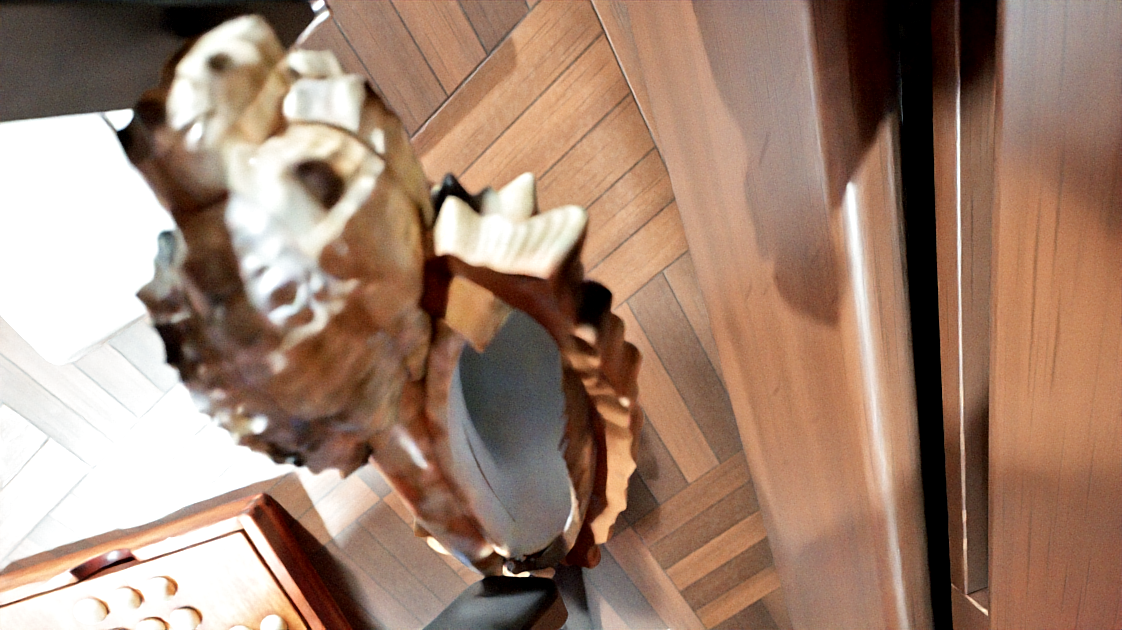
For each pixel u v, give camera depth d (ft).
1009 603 0.463
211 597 1.221
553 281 0.203
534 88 0.897
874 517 0.652
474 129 0.917
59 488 1.172
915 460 0.600
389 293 0.203
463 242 0.209
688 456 1.269
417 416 0.268
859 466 0.627
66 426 1.107
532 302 0.217
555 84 0.896
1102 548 0.348
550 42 0.870
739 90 0.540
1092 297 0.289
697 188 0.747
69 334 0.624
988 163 0.426
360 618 1.425
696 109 0.650
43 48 0.170
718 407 1.212
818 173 0.471
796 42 0.432
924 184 0.802
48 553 1.249
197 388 0.224
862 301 0.509
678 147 0.753
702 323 1.115
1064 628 0.412
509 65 0.879
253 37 0.178
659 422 1.219
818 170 0.469
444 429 0.268
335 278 0.194
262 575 1.203
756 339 0.771
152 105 0.173
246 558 1.178
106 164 0.577
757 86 0.507
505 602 0.345
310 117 0.185
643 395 1.183
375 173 0.193
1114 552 0.341
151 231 0.608
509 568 1.358
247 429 0.235
